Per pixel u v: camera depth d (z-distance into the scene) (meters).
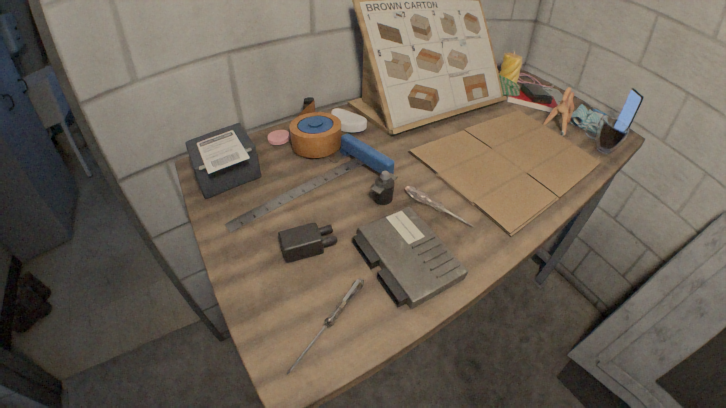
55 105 1.564
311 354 0.372
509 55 0.947
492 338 1.250
